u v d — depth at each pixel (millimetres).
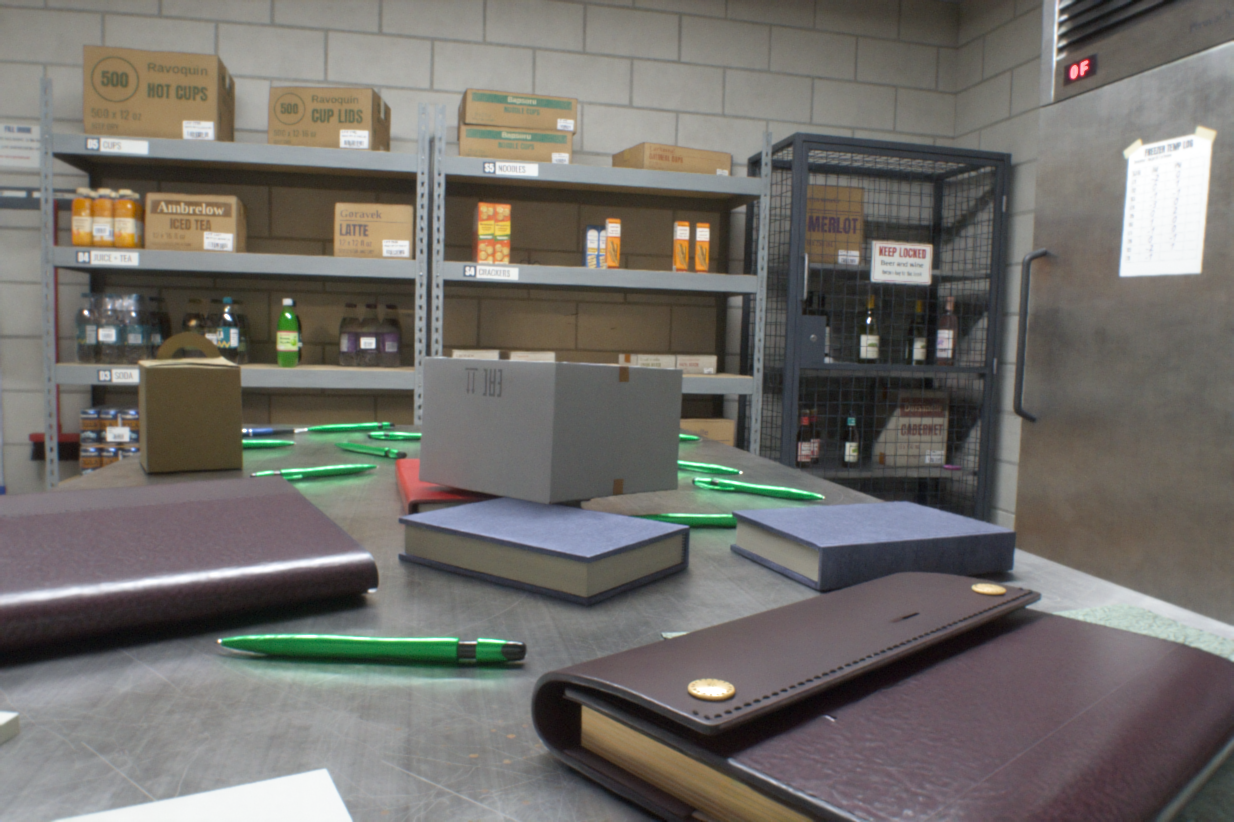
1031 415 2187
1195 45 1714
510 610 469
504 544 514
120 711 326
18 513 471
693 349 3735
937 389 3616
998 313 3463
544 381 628
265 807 251
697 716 251
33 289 3164
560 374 625
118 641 400
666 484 731
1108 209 1952
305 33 3288
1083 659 327
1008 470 3529
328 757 298
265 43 3261
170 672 366
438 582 518
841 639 322
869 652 308
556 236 3566
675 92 3616
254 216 3310
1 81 3076
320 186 3332
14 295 3151
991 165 3400
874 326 3489
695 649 312
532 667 388
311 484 836
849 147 3265
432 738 316
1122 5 1942
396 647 388
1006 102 3544
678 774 264
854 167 3730
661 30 3581
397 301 3454
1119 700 288
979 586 392
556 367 621
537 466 633
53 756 288
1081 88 2032
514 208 3519
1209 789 286
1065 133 2086
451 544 544
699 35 3616
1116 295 1930
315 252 3370
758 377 3304
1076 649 339
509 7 3442
